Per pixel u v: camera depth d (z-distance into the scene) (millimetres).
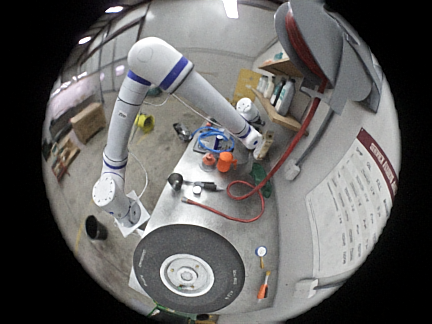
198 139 898
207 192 607
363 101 113
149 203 1209
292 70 493
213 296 135
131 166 1535
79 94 1475
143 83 275
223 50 3624
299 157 528
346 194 179
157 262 199
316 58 104
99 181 290
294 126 472
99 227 498
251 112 609
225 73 4295
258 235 454
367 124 116
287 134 710
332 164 286
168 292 113
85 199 698
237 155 903
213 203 563
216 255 268
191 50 3670
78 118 1015
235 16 615
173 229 315
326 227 206
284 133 757
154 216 426
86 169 1043
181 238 293
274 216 548
